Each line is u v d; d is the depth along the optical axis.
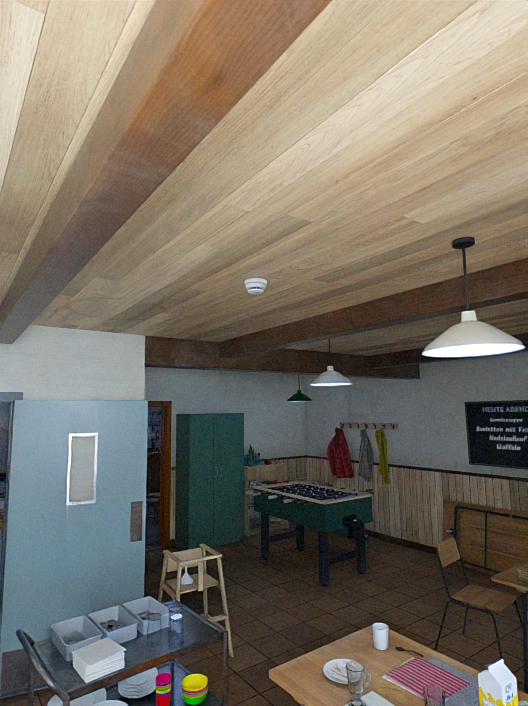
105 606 3.327
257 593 4.718
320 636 3.795
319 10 0.604
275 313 3.172
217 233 1.746
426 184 1.391
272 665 3.371
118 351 3.822
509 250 1.982
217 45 0.659
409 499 6.280
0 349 3.311
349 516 5.171
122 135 0.869
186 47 0.661
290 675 1.977
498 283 2.179
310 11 0.605
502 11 0.790
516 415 5.160
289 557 5.874
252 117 1.063
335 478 7.478
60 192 1.360
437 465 5.960
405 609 4.287
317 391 7.977
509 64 0.912
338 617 4.140
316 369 5.136
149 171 0.997
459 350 1.967
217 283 2.418
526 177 1.358
